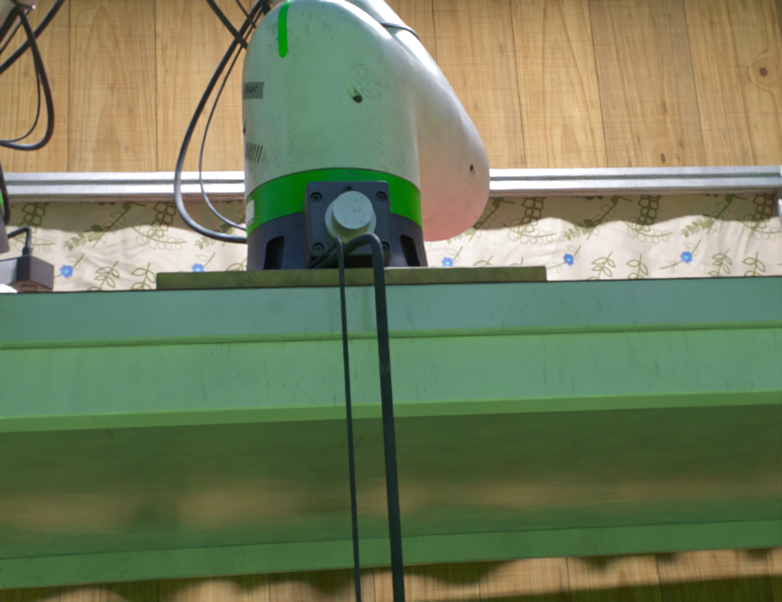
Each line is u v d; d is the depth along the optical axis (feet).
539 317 2.500
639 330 2.559
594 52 7.898
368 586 6.739
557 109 7.742
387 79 2.929
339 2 2.973
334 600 6.697
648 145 7.734
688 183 7.281
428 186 3.253
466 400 2.466
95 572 6.168
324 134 2.821
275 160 2.847
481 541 6.450
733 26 8.057
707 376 2.542
